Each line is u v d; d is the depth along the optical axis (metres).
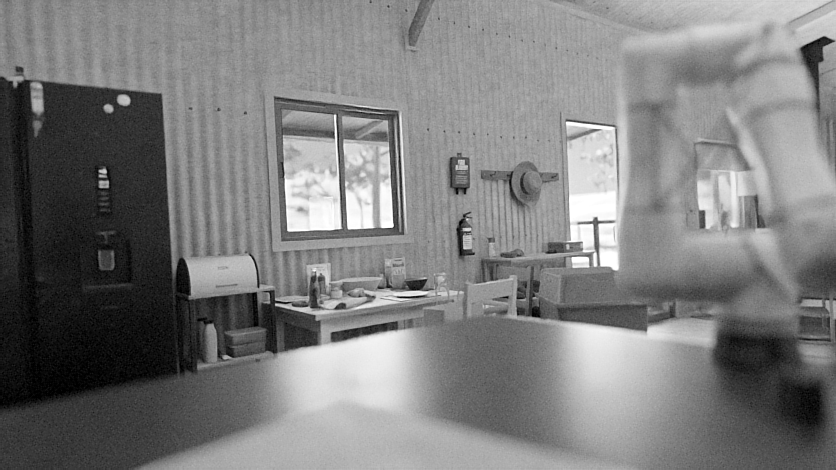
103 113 2.120
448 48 4.046
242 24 3.123
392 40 3.757
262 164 3.175
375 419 0.803
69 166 2.050
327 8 3.459
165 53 2.885
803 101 0.873
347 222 3.551
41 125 1.996
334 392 0.959
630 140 1.028
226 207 3.047
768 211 0.850
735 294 0.995
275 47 3.241
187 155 2.938
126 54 2.761
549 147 4.719
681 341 1.227
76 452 0.745
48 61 2.576
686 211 6.109
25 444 0.787
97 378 2.092
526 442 0.700
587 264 14.107
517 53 4.515
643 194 1.014
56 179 2.025
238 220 3.082
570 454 0.658
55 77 2.581
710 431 0.710
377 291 3.379
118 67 2.752
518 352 1.192
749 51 0.938
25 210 2.004
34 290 2.016
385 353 1.244
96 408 0.939
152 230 2.215
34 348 2.013
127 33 2.771
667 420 0.755
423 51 3.907
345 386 0.993
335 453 0.687
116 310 2.134
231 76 3.075
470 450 0.676
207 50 3.014
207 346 2.710
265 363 1.204
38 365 2.020
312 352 1.292
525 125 4.540
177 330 2.890
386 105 3.697
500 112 4.365
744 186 5.424
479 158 4.229
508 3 4.441
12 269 1.944
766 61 0.913
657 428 0.728
